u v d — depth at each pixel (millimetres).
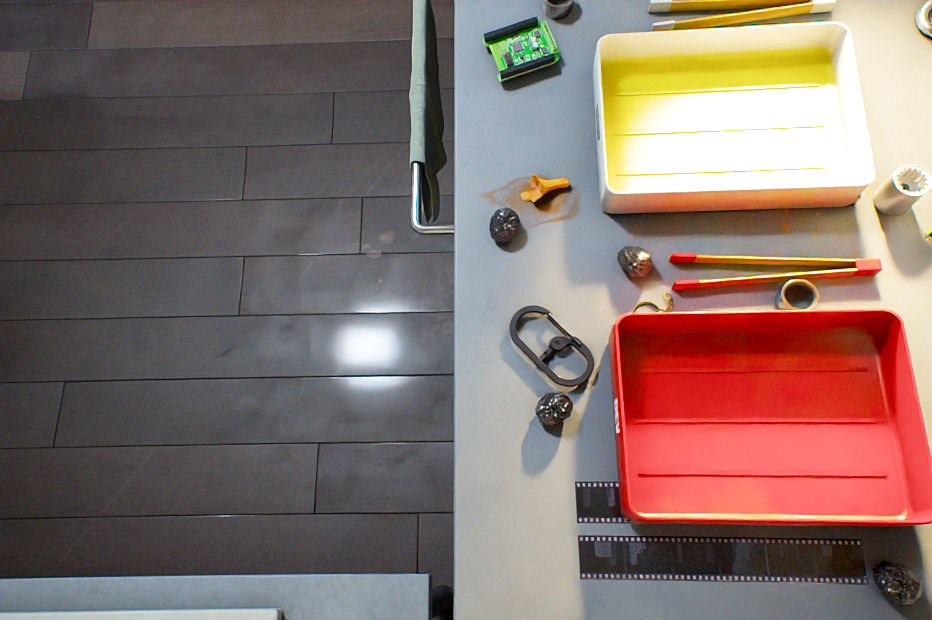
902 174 728
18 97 1943
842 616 644
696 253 750
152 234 1803
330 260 1754
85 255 1797
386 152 1831
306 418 1643
